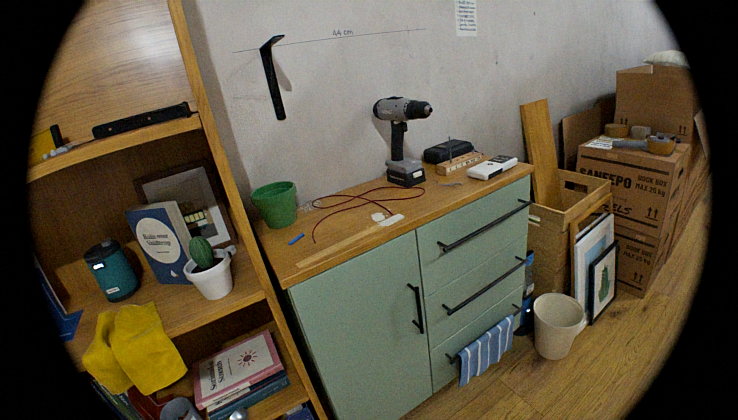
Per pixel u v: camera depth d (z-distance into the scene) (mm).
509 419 886
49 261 552
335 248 593
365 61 844
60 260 567
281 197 686
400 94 930
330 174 880
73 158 353
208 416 607
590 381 928
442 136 1061
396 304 699
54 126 419
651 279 1188
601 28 1457
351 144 889
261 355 700
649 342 981
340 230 667
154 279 629
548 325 975
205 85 662
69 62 459
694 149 1156
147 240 562
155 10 524
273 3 686
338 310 616
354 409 729
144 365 443
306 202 864
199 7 611
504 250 874
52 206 539
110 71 499
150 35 526
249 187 773
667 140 1005
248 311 838
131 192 621
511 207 835
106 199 598
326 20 759
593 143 1262
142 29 517
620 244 1223
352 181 923
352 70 831
